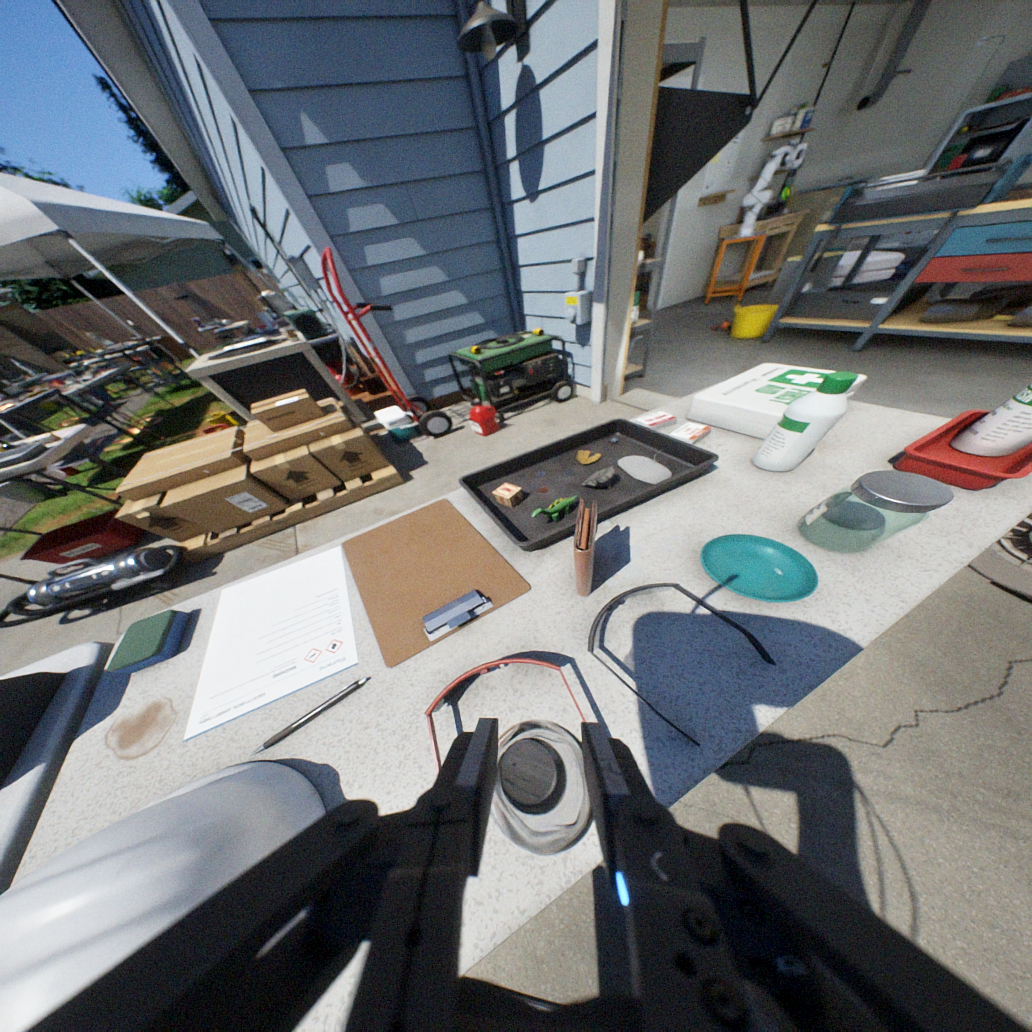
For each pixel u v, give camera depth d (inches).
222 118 62.46
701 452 21.74
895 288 81.56
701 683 12.66
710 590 15.60
